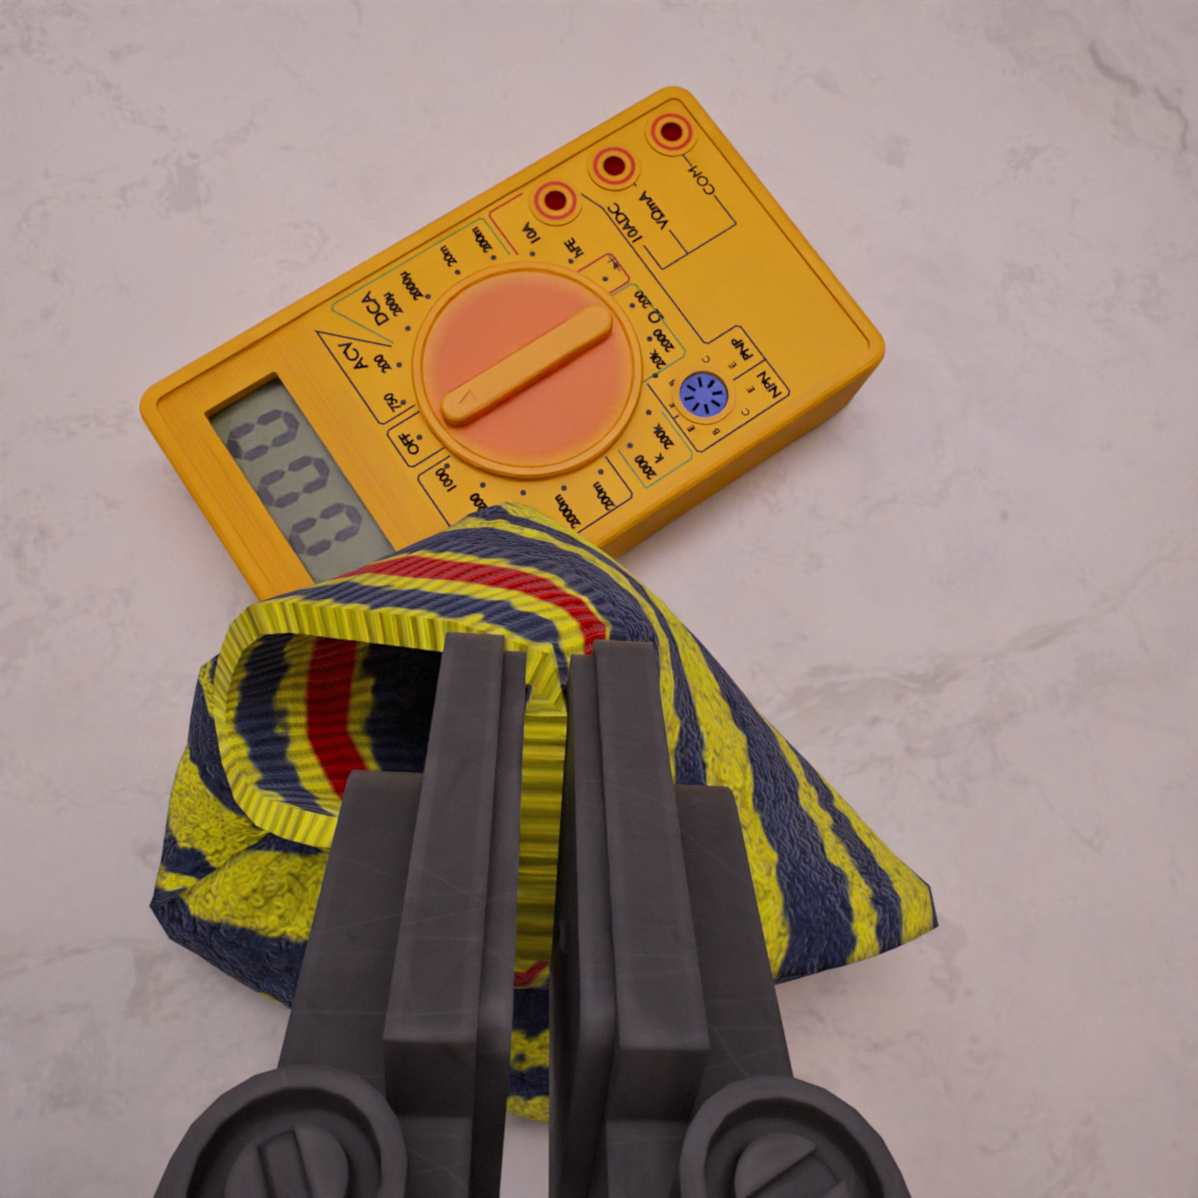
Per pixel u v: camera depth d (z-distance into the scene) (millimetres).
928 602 196
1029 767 190
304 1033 61
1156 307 211
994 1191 175
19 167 206
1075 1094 179
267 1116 53
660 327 181
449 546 122
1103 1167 176
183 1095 172
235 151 209
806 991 180
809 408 179
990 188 215
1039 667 194
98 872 179
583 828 68
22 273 201
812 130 216
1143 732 192
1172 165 218
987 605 196
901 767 189
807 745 189
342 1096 53
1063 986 182
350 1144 52
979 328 208
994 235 212
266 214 206
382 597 106
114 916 178
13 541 190
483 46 216
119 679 186
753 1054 62
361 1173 51
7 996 174
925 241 211
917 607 195
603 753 73
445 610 101
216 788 168
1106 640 196
